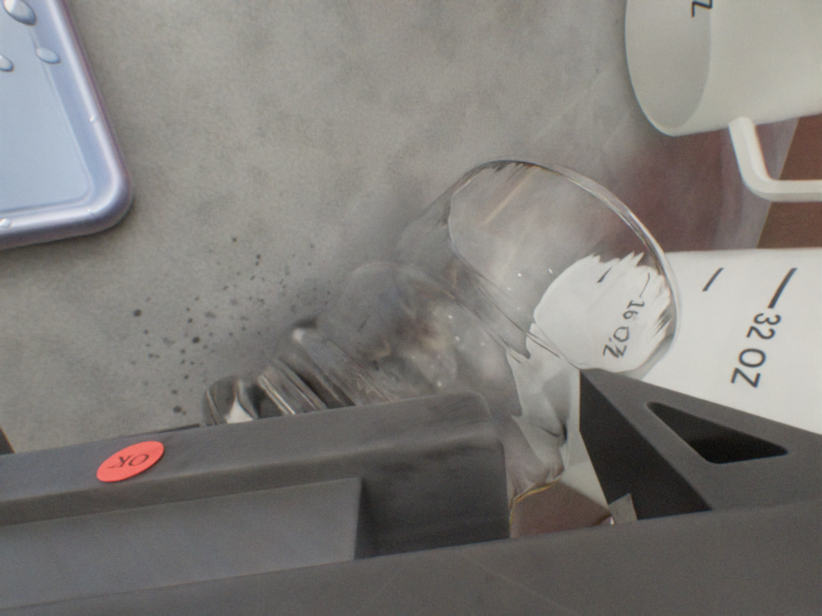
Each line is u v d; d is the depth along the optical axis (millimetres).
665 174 246
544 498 223
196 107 114
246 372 130
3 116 86
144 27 105
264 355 132
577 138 200
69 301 104
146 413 117
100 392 110
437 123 156
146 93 107
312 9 127
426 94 152
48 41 89
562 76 189
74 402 108
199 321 121
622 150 220
